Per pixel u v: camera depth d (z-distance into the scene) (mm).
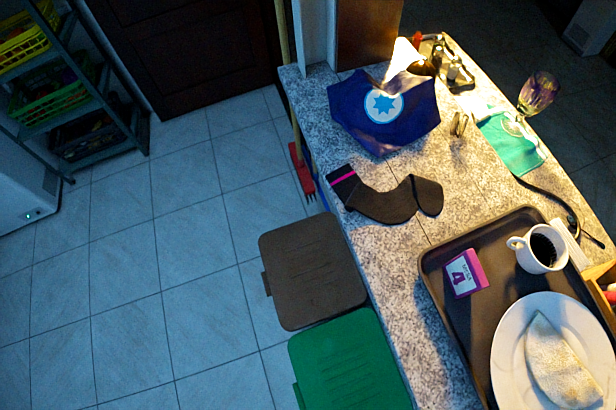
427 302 469
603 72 2233
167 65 1670
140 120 2019
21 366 1288
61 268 1536
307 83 697
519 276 479
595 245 647
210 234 1612
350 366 855
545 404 382
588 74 2205
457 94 873
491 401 398
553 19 2596
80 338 1366
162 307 1440
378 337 894
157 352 1344
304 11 600
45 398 1226
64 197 1751
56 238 1621
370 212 535
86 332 1380
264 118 1977
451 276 467
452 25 2456
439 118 631
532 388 394
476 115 804
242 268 1525
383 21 622
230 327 1396
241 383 1285
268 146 1869
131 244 1595
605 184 1701
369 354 868
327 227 1056
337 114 619
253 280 1496
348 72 712
